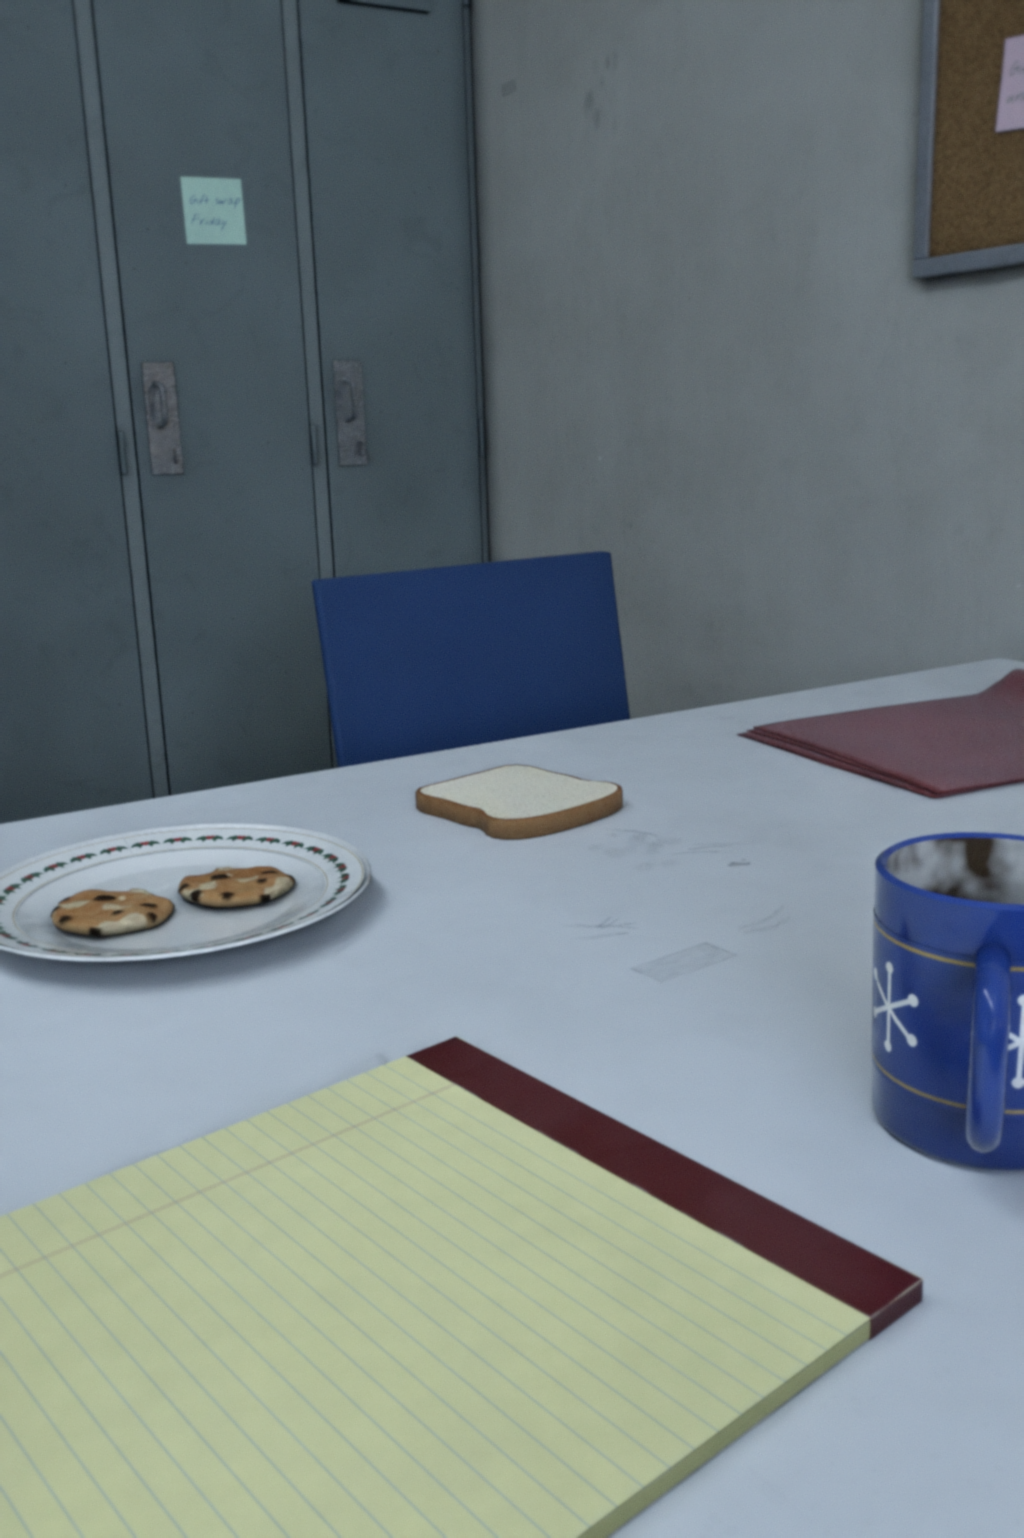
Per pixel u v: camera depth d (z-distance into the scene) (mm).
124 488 1959
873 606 1538
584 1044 548
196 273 1948
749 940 650
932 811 848
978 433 1375
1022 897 489
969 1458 325
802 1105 494
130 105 1859
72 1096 519
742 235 1632
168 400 1962
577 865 768
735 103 1608
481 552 2276
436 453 2198
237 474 2038
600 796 860
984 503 1381
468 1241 406
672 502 1832
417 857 792
